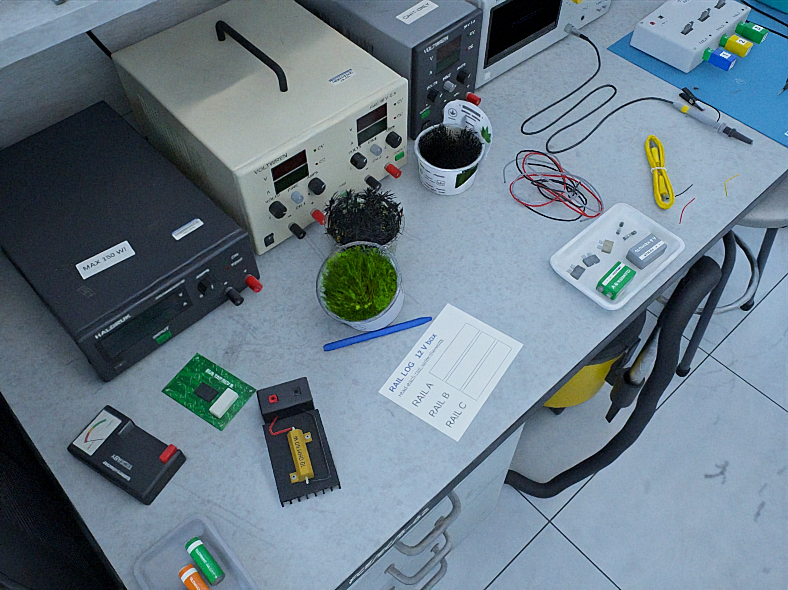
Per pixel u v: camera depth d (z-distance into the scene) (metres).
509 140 1.012
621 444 1.264
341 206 0.857
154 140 0.964
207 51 0.895
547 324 0.822
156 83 0.857
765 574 1.376
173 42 0.907
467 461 0.722
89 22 0.598
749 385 1.623
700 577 1.373
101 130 0.888
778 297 1.771
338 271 0.793
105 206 0.810
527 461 1.515
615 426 1.563
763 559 1.393
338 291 0.787
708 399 1.602
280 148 0.785
